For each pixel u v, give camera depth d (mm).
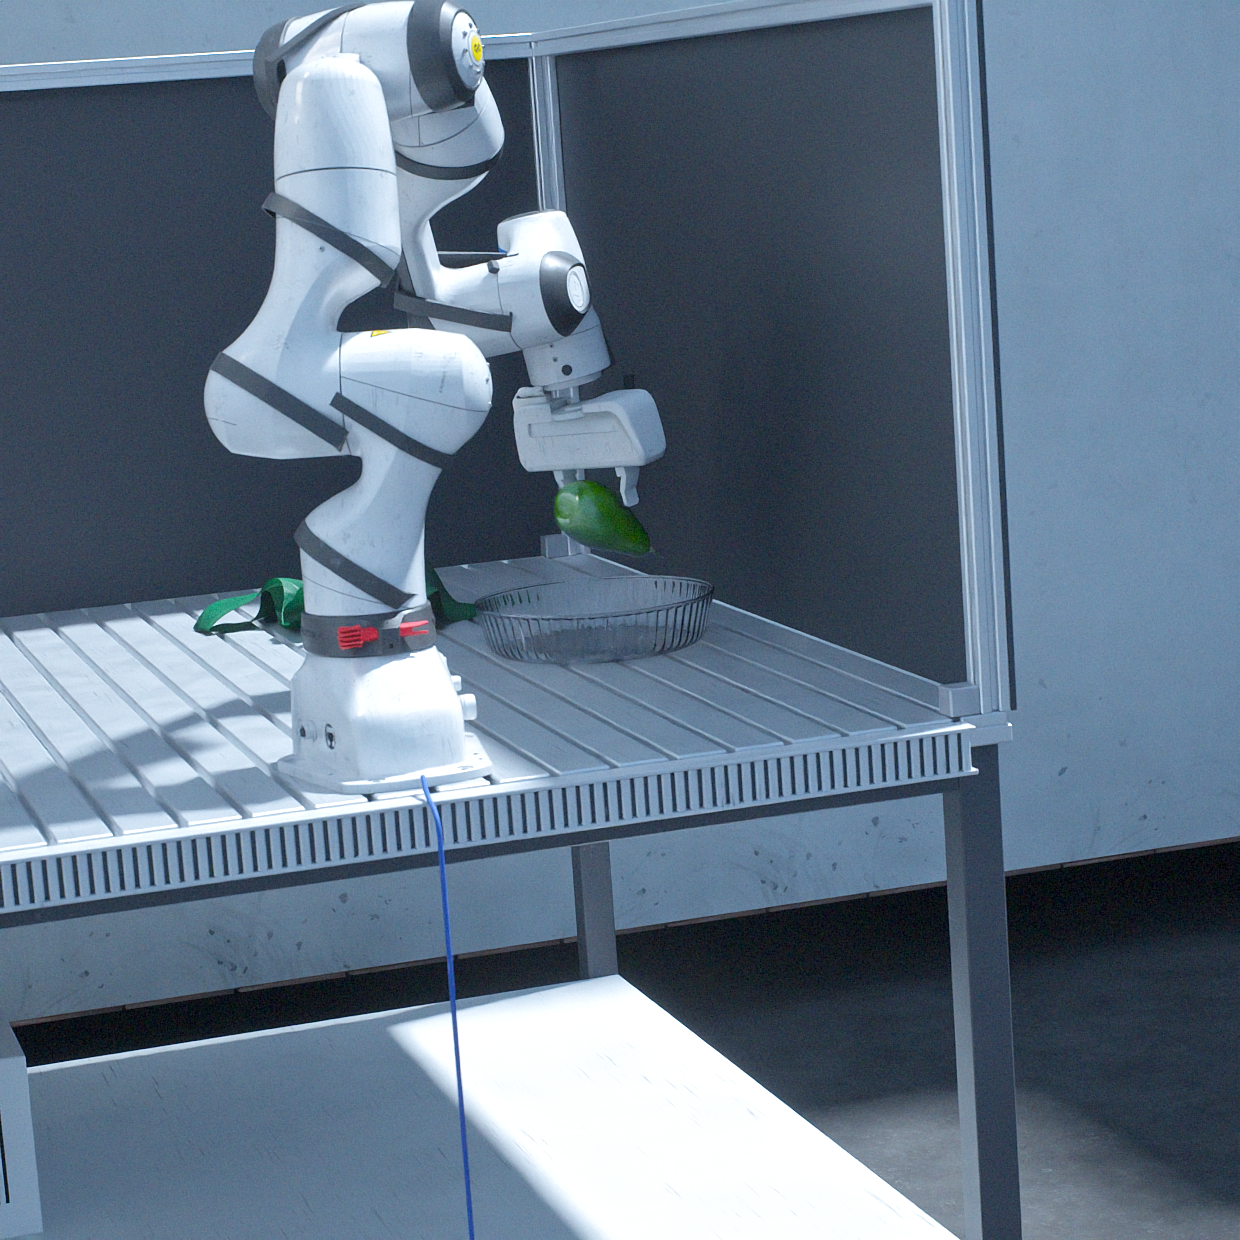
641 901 4550
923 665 3006
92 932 4304
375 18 2800
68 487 3821
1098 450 4679
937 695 2917
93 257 3793
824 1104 4218
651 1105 3536
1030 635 4686
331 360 2708
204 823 2598
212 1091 3702
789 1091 4284
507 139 3937
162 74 3760
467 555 3995
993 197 4570
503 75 3924
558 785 2660
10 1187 3240
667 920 4567
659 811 2698
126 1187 3382
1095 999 4613
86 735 3013
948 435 2885
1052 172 4593
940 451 2907
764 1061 4426
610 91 3719
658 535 3742
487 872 4470
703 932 5139
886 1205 3166
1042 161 4586
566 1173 3329
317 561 2730
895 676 3027
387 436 2705
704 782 2704
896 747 2760
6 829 2619
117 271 3804
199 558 3885
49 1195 3373
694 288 3513
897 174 2927
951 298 2770
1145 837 4794
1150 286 4668
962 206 2739
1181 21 4624
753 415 3378
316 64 2737
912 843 4673
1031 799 4724
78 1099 3707
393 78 2792
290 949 4395
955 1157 3973
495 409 3980
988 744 2820
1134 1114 4090
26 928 4274
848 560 3161
